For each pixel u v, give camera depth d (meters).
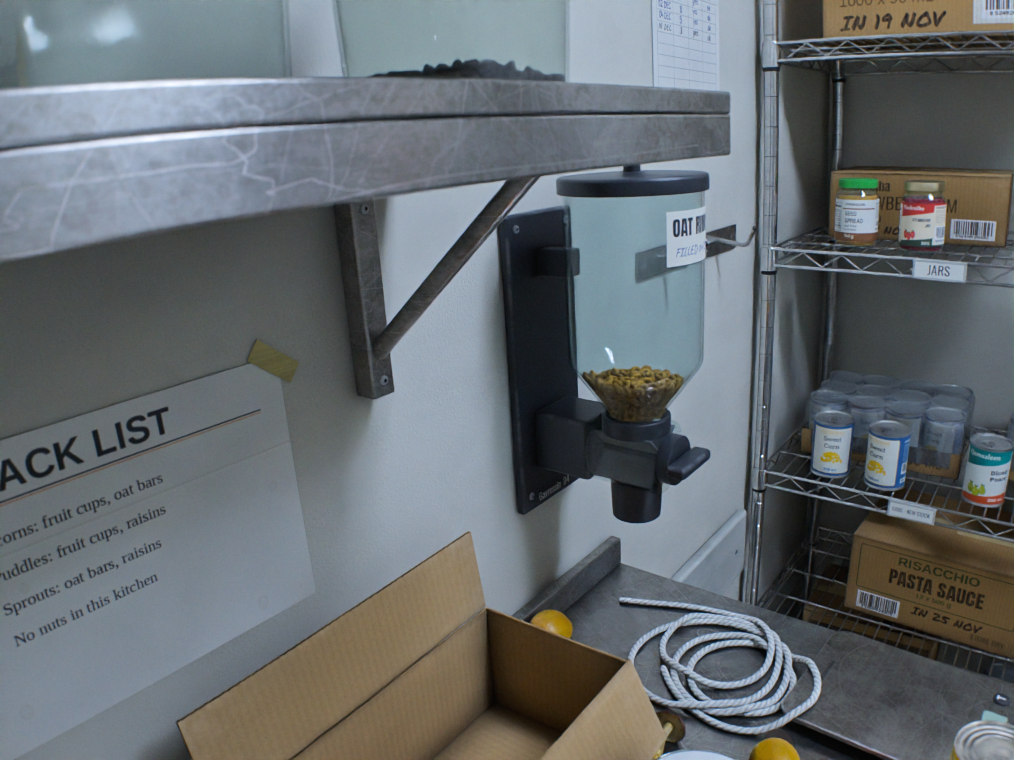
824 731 0.693
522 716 0.768
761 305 1.344
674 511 1.223
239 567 0.582
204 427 0.541
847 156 1.590
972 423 1.576
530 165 0.311
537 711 0.754
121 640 0.509
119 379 0.486
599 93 0.343
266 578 0.604
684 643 0.869
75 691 0.484
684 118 0.412
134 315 0.488
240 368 0.558
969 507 1.533
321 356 0.619
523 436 0.838
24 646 0.453
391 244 0.660
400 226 0.665
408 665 0.667
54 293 0.444
